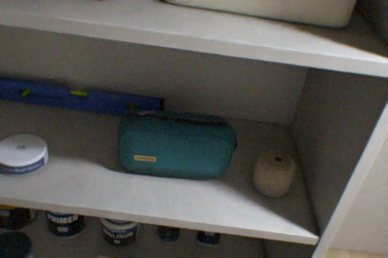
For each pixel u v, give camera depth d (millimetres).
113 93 899
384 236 1189
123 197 707
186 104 961
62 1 526
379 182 1066
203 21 527
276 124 969
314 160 767
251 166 823
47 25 487
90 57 904
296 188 783
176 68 906
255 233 689
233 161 830
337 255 1211
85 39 879
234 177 788
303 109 883
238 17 558
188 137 702
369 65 490
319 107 778
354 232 1188
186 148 707
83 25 484
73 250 998
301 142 865
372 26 591
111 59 903
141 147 704
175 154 713
